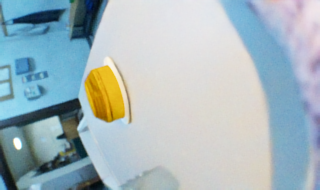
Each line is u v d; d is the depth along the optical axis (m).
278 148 0.072
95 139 0.547
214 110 0.117
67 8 2.171
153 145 0.205
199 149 0.137
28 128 5.352
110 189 0.735
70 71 2.294
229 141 0.108
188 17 0.119
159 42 0.153
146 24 0.163
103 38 0.258
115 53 0.233
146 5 0.156
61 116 5.550
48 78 2.037
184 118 0.147
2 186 0.891
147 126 0.206
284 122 0.069
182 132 0.153
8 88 1.591
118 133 0.305
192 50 0.124
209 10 0.103
